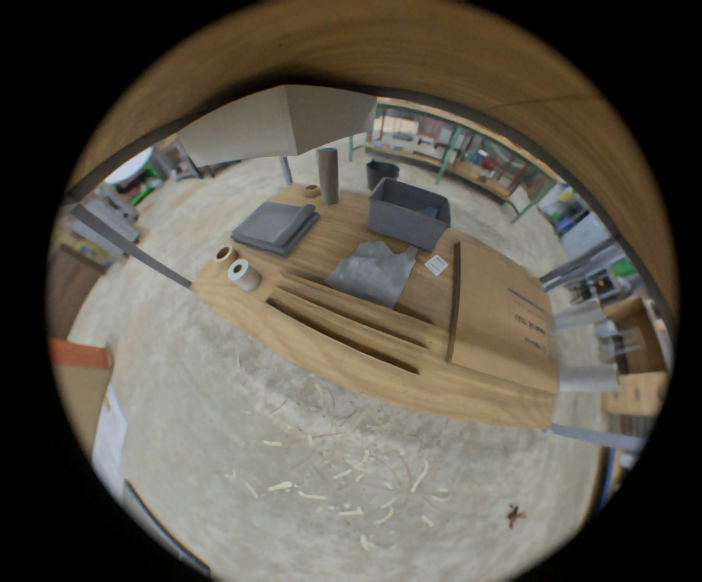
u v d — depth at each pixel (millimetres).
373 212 556
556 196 1665
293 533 236
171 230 927
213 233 899
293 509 305
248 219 580
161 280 684
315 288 513
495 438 474
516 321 480
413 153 1522
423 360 440
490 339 441
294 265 548
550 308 536
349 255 585
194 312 630
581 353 686
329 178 581
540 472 323
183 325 588
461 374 425
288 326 453
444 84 129
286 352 419
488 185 1348
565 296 968
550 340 453
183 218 1009
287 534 228
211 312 645
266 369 573
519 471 361
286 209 616
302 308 481
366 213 710
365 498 364
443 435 500
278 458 413
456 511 306
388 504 350
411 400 388
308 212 592
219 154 242
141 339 485
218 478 301
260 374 560
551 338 458
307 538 231
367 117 359
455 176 1754
